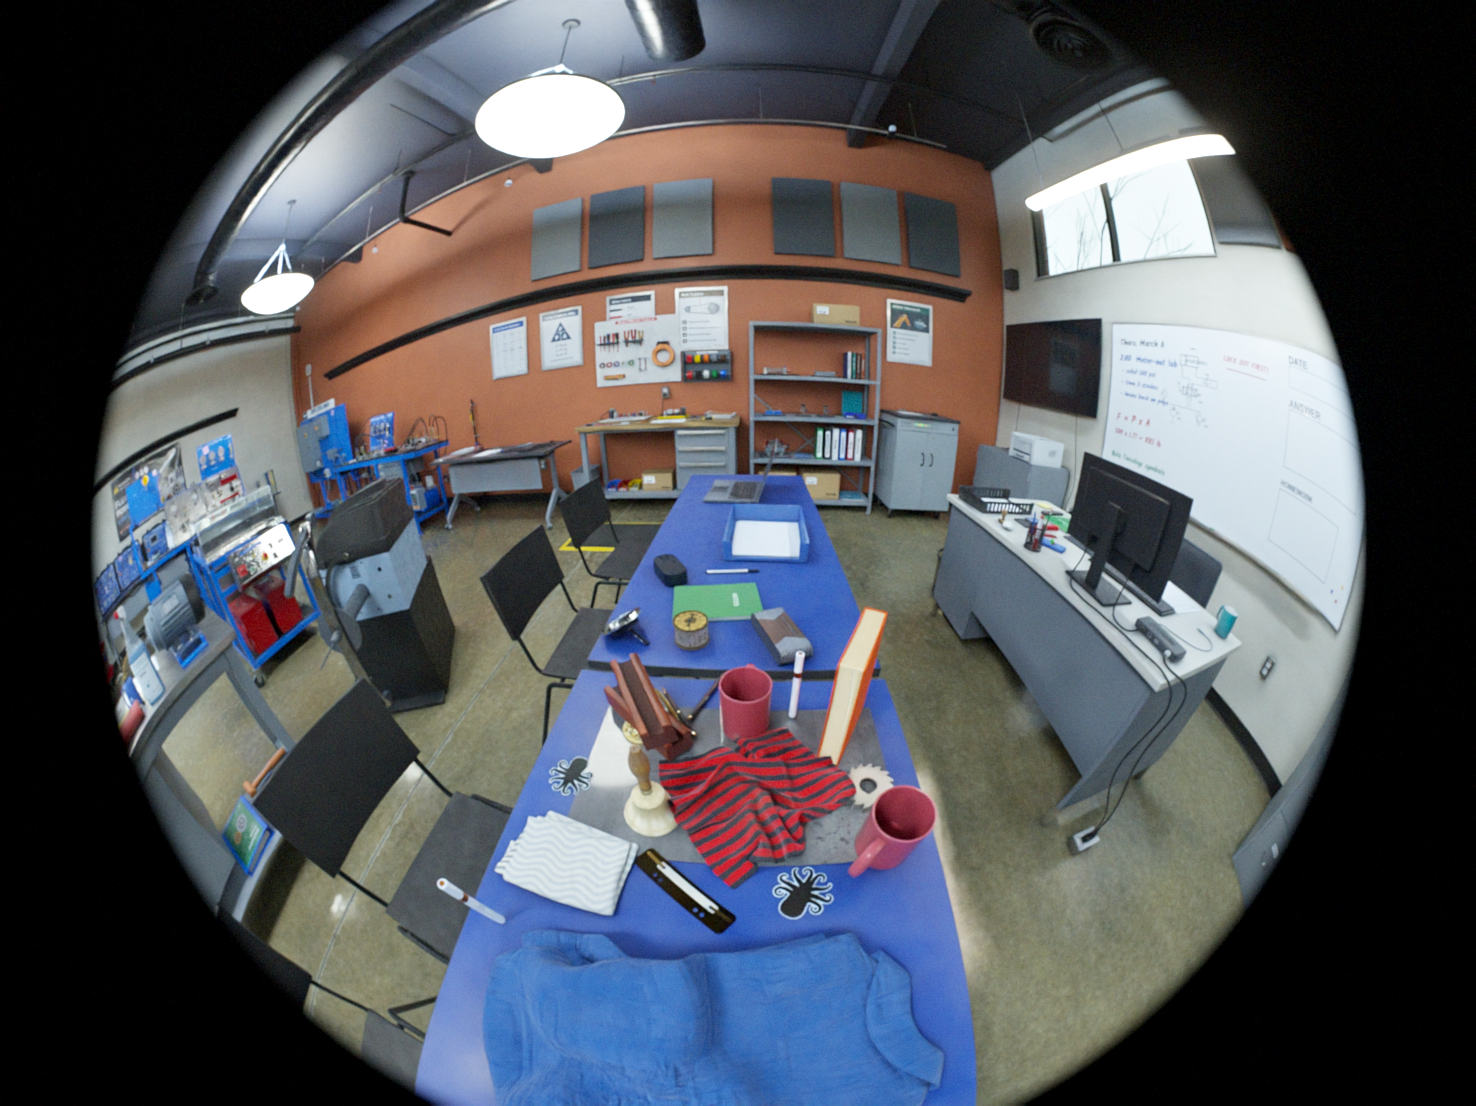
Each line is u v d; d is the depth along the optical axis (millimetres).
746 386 3717
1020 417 3170
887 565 2728
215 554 840
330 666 1459
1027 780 1013
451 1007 114
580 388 3795
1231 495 846
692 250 3123
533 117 1031
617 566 1804
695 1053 121
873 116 1880
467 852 529
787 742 561
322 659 1490
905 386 3581
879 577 2569
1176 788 619
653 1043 123
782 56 1345
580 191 2851
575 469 3896
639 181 2819
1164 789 657
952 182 2515
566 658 1188
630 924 291
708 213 2943
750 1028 162
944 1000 157
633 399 3826
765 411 3577
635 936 277
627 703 533
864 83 1557
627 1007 157
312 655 1494
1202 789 510
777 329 3440
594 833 405
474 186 2690
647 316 3455
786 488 1875
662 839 409
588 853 372
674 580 1019
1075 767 981
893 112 1903
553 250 3112
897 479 3385
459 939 211
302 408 3856
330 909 345
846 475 3998
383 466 3156
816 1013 173
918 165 2490
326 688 1296
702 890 341
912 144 2368
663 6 547
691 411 3851
